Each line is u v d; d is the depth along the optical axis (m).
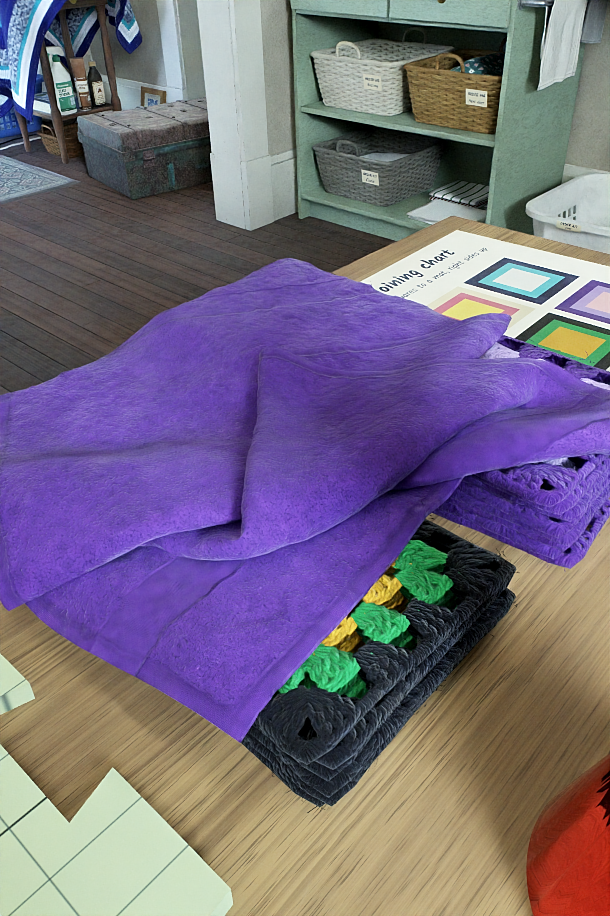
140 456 0.372
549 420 0.365
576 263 0.673
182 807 0.281
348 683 0.288
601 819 0.226
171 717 0.312
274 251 2.749
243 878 0.261
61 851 0.260
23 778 0.281
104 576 0.328
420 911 0.252
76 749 0.301
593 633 0.342
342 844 0.269
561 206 2.482
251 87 2.675
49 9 3.282
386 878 0.260
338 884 0.259
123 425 0.419
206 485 0.349
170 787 0.287
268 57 2.706
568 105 2.546
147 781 0.290
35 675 0.330
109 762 0.296
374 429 0.370
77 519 0.338
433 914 0.251
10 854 0.259
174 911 0.244
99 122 3.232
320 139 2.923
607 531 0.396
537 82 2.348
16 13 3.250
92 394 0.442
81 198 3.268
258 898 0.256
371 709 0.279
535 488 0.353
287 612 0.307
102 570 0.332
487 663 0.330
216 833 0.273
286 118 2.875
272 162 2.888
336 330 0.480
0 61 3.460
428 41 2.816
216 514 0.335
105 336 2.241
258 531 0.320
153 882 0.251
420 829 0.273
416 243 0.724
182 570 0.329
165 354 0.474
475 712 0.311
